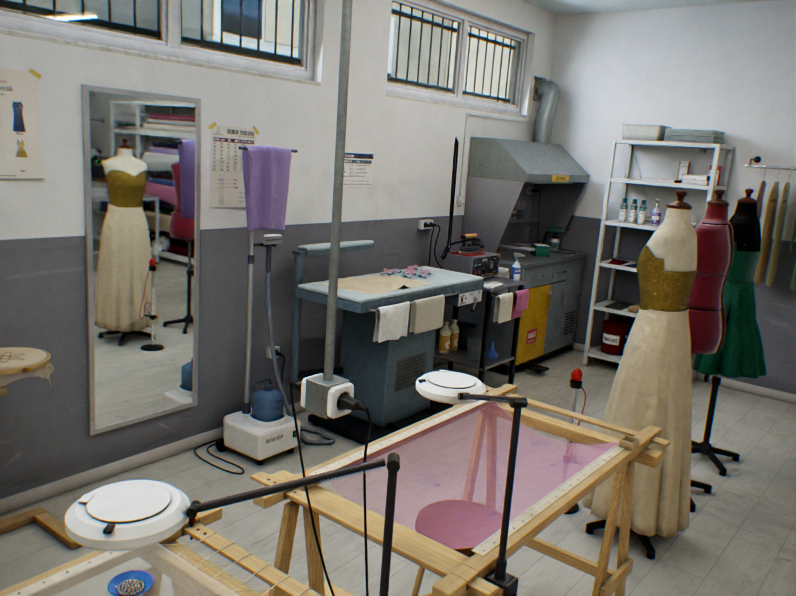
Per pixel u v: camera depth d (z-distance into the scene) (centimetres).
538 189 642.1
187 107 351.9
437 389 186.0
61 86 304.6
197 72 354.2
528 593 286.5
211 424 401.8
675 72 570.6
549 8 598.2
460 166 550.1
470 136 553.4
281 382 403.0
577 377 343.4
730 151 549.1
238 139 380.6
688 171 566.6
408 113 488.8
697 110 563.9
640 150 594.1
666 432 309.2
